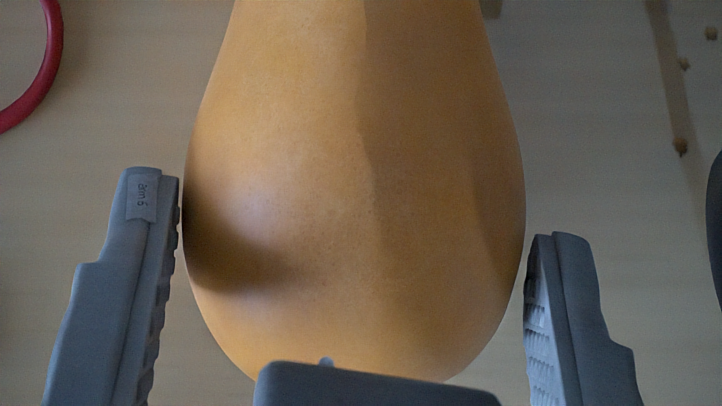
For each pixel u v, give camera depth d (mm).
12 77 355
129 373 261
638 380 364
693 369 364
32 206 358
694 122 358
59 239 359
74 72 355
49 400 252
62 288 360
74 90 355
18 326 361
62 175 357
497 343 363
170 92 355
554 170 359
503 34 355
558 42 356
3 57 354
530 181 359
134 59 355
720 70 357
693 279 362
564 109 357
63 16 353
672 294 362
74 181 357
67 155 357
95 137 356
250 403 364
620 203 360
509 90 357
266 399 199
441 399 203
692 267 362
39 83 351
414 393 204
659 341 363
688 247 361
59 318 361
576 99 357
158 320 287
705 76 357
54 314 361
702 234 361
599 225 360
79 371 258
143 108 356
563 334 290
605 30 355
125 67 355
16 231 358
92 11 353
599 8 355
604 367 282
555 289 302
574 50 356
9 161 357
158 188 309
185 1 353
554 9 355
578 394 275
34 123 356
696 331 363
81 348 263
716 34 355
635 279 362
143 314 275
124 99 355
